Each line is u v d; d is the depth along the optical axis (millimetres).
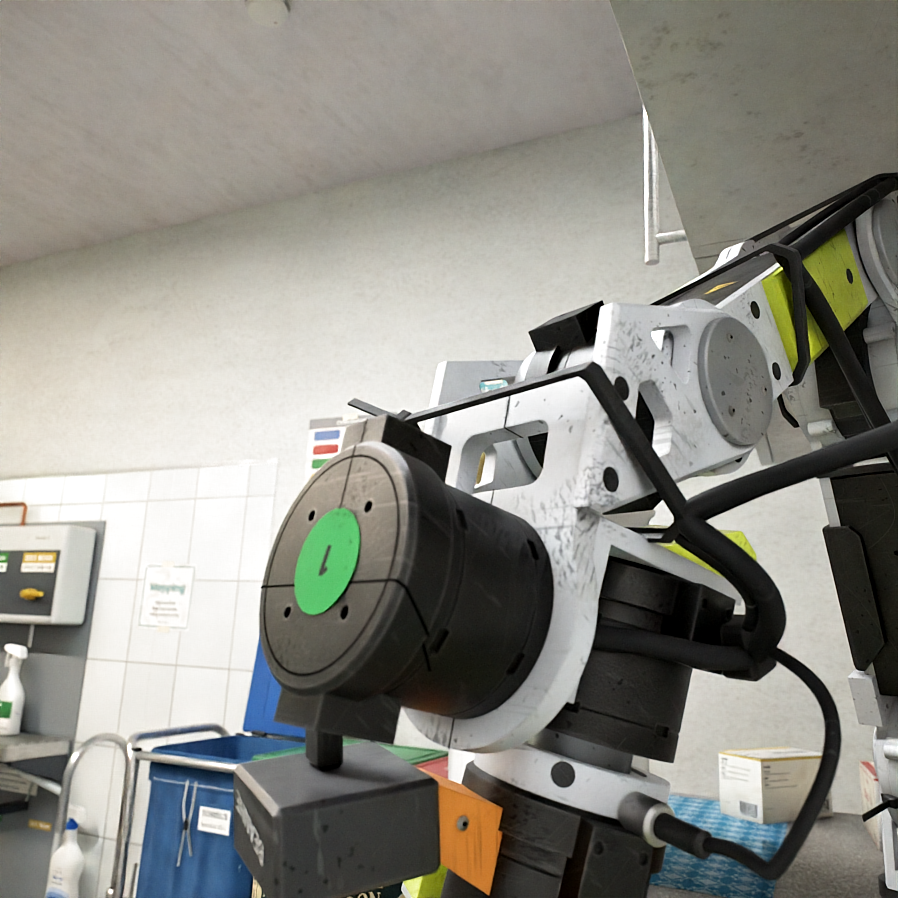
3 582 2519
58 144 2314
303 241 2474
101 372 2743
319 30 1828
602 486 197
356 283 2345
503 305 2113
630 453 206
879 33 356
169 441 2530
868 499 425
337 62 1928
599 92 1993
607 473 199
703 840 188
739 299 274
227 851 1623
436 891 259
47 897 2203
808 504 1684
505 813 212
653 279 1947
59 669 2499
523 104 2050
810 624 1632
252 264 2547
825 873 771
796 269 281
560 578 194
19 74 2022
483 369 276
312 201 2495
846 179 467
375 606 164
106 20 1826
